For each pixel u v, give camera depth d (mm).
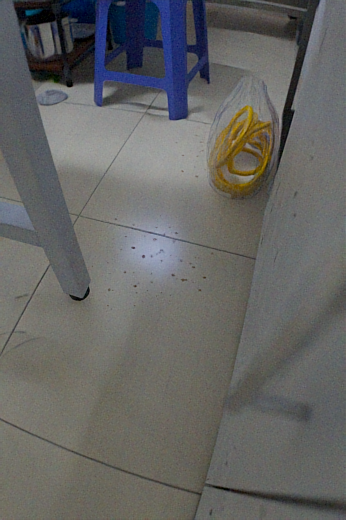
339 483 106
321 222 248
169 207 876
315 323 83
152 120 1114
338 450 117
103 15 919
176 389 610
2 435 547
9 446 537
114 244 805
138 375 625
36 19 1117
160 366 636
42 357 641
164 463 532
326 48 353
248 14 1912
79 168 968
